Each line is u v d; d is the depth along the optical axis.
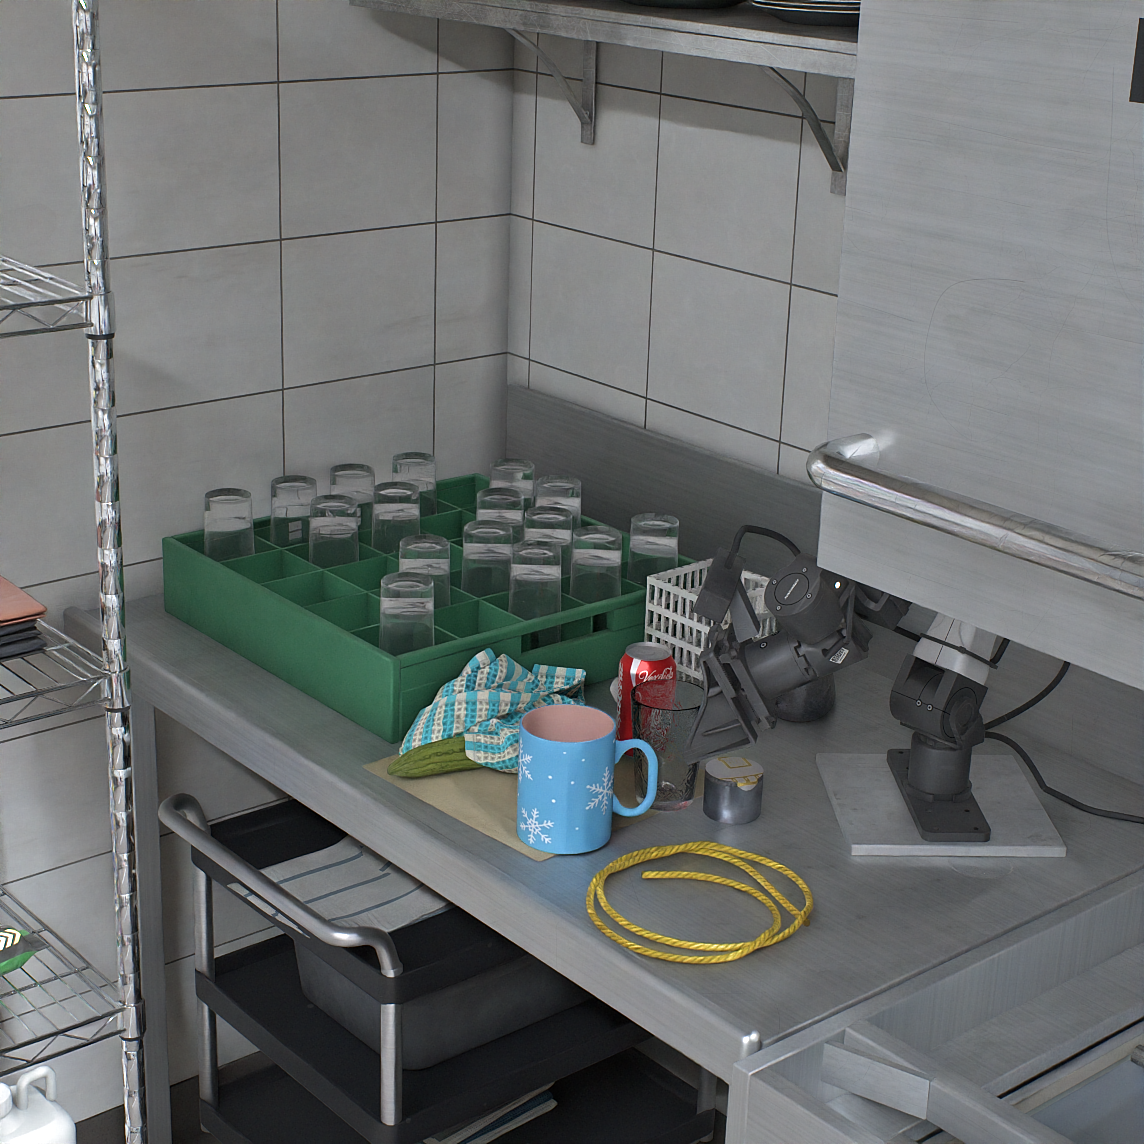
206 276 2.605
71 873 2.728
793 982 1.813
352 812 2.124
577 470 2.865
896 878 2.001
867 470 1.400
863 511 1.500
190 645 2.506
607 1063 2.941
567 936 1.871
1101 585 1.262
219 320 2.636
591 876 1.985
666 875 1.981
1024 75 1.317
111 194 2.488
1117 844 2.085
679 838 2.066
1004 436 1.386
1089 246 1.304
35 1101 2.435
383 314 2.800
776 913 1.914
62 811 2.692
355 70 2.662
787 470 2.567
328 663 2.322
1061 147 1.306
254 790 2.888
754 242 2.534
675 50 2.143
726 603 1.896
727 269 2.580
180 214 2.557
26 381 2.485
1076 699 2.267
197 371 2.636
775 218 2.499
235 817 2.708
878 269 1.444
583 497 2.867
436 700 2.246
